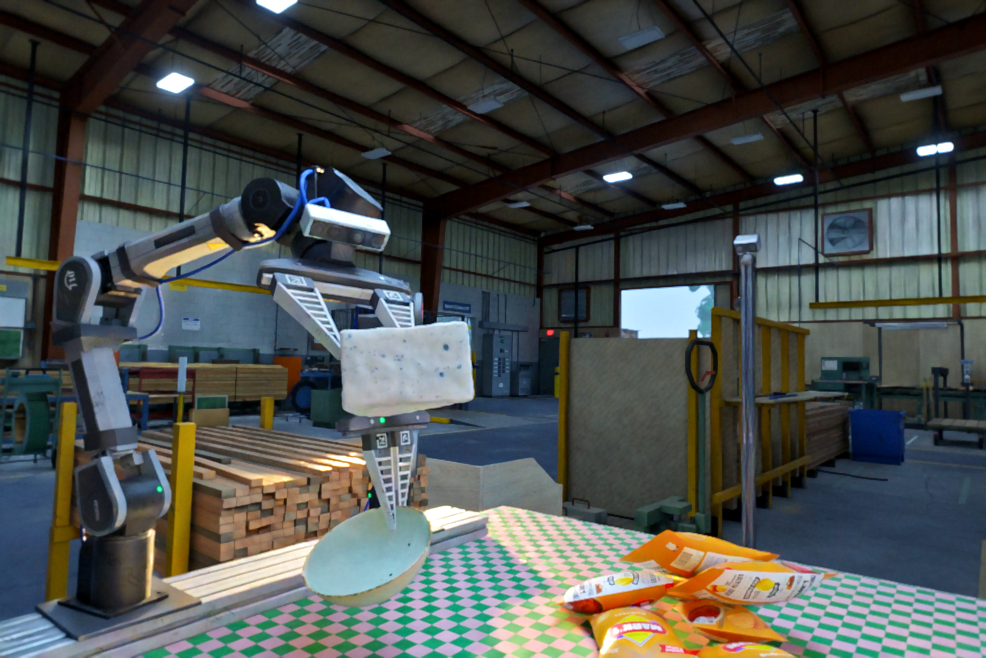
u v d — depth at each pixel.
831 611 0.901
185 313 12.742
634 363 4.260
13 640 0.664
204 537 1.501
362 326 0.774
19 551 3.340
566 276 22.221
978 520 4.571
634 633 0.700
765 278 17.816
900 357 15.446
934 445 9.358
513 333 21.431
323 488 1.670
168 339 12.468
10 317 10.235
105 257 0.775
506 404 16.690
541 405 16.613
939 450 8.747
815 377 16.652
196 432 2.457
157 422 10.057
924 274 15.375
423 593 0.934
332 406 9.712
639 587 0.797
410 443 0.862
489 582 0.988
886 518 4.567
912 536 4.077
